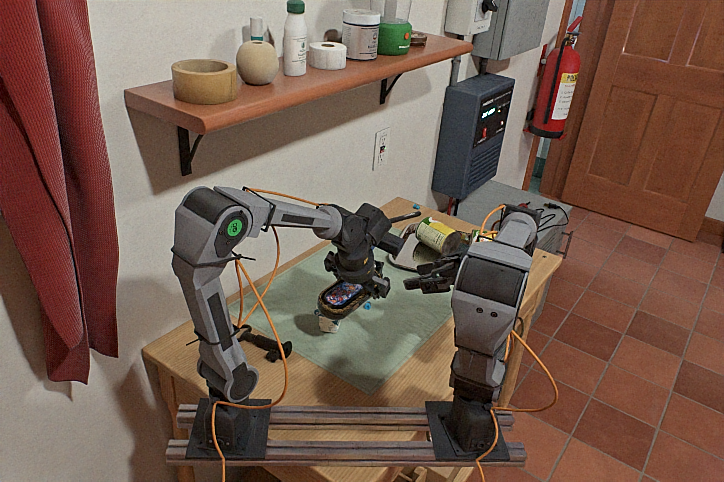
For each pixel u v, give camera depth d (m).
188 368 1.149
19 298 0.936
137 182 1.045
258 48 0.995
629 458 2.044
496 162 2.187
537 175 4.162
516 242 0.807
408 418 1.040
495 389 0.912
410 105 1.763
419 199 2.052
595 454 2.048
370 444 0.984
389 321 1.324
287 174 1.390
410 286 1.086
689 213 3.424
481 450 0.977
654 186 3.479
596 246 3.356
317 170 1.485
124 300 1.115
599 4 3.312
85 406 1.128
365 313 1.343
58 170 0.763
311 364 1.185
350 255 1.038
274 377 1.145
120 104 0.962
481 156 2.052
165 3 0.965
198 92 0.908
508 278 0.705
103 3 0.880
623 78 3.344
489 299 0.710
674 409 2.269
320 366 1.180
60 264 0.820
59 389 1.063
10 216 0.770
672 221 3.495
